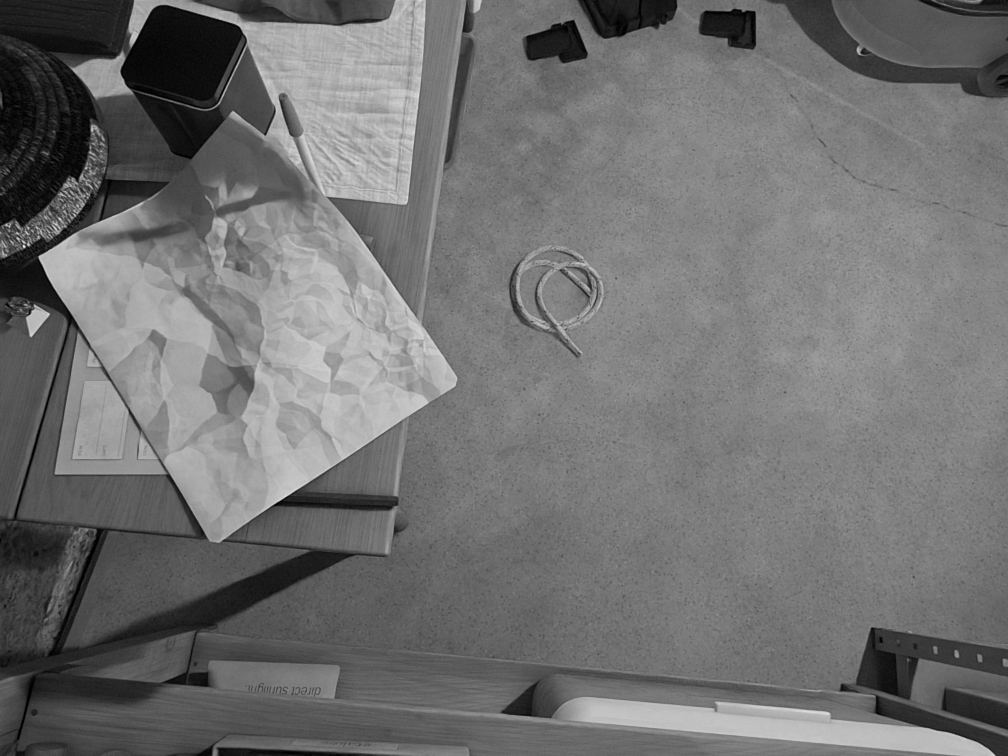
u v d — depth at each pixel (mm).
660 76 1631
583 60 1629
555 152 1557
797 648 1303
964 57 1554
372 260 611
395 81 673
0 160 514
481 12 1647
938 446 1429
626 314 1463
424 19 695
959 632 1330
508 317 1443
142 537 1279
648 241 1512
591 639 1283
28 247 542
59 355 583
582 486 1358
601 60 1633
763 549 1349
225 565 1276
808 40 1688
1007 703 1069
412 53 683
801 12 1710
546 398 1402
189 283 602
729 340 1462
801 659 1298
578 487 1357
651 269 1495
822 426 1424
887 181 1594
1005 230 1579
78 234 583
